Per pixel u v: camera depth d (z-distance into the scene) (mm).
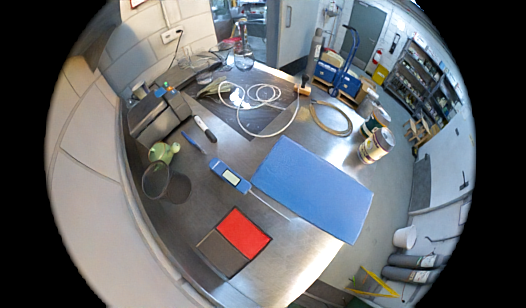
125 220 129
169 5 266
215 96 430
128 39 246
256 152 326
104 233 64
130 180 210
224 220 243
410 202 924
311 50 1268
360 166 300
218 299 120
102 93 227
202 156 324
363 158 288
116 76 332
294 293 170
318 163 302
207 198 276
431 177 642
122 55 285
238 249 222
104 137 185
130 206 170
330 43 2290
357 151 321
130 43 276
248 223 240
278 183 284
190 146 339
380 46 1499
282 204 267
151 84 556
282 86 447
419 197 763
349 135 347
